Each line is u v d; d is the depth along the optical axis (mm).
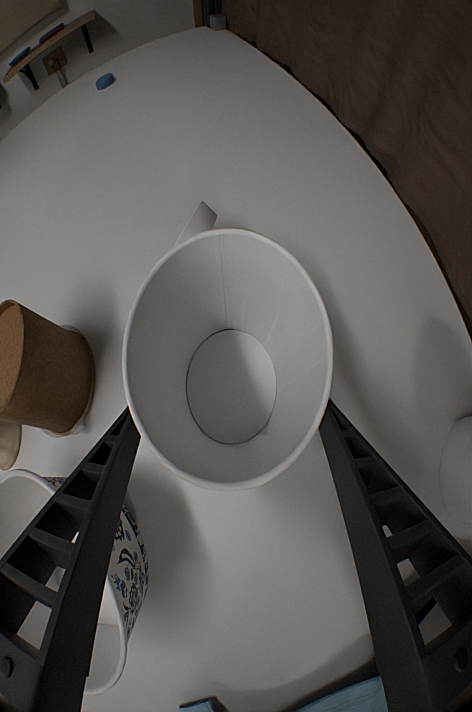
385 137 241
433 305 220
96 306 217
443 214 211
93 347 207
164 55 368
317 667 134
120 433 85
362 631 142
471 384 197
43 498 157
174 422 133
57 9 331
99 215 246
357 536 60
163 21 624
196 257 119
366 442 78
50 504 55
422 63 135
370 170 267
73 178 267
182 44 385
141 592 136
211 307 166
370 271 227
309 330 117
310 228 238
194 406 187
